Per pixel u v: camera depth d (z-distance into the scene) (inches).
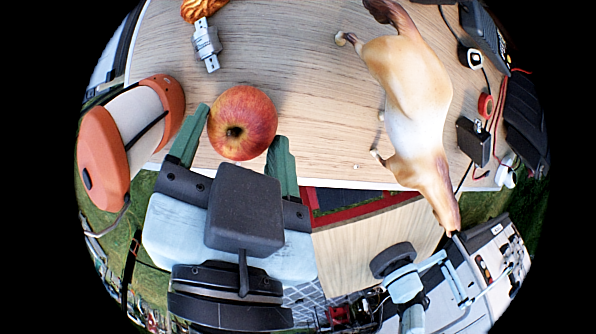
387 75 4.03
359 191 38.24
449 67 8.05
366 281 25.43
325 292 24.94
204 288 2.22
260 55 6.83
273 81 7.56
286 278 3.45
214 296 2.18
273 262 3.44
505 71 6.37
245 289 2.33
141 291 90.72
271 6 5.64
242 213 2.83
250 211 2.95
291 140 9.16
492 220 59.19
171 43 5.27
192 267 2.39
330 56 7.34
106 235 45.40
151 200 2.55
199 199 3.32
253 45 6.53
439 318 41.89
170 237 2.43
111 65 5.34
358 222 16.60
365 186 11.45
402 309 14.96
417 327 9.73
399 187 12.11
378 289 51.66
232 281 2.48
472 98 9.37
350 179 11.01
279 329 2.28
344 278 22.95
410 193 17.94
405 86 3.75
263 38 6.44
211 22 5.40
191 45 5.73
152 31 4.32
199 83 6.83
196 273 2.33
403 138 4.92
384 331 70.43
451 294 42.80
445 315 39.84
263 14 5.80
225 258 2.90
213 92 7.23
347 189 37.37
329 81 7.96
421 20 6.42
